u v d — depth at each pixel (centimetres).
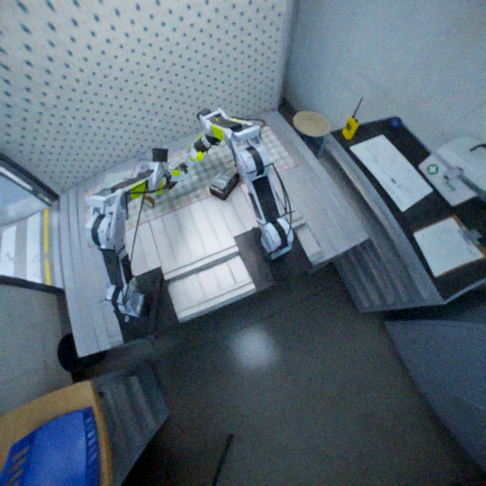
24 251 180.7
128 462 69.1
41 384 105.7
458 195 79.3
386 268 93.2
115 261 52.9
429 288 72.6
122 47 57.9
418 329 103.0
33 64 53.1
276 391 129.6
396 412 116.2
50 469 62.2
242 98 98.9
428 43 82.8
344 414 119.0
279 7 63.1
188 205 92.5
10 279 112.2
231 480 109.3
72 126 74.6
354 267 127.0
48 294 143.5
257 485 107.7
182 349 143.8
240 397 129.7
